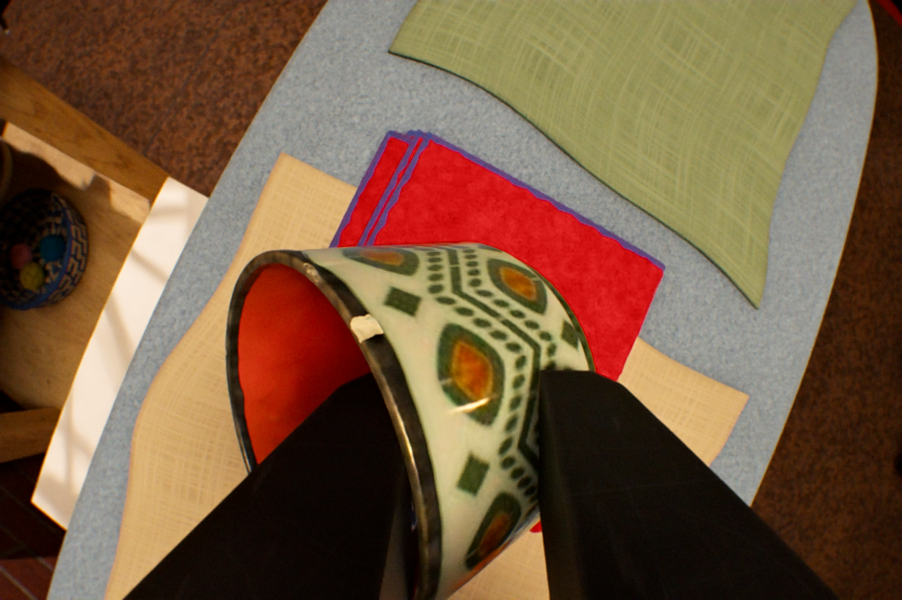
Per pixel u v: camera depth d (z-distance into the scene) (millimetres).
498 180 276
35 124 530
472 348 93
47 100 531
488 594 267
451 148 277
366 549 61
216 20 1194
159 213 581
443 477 80
